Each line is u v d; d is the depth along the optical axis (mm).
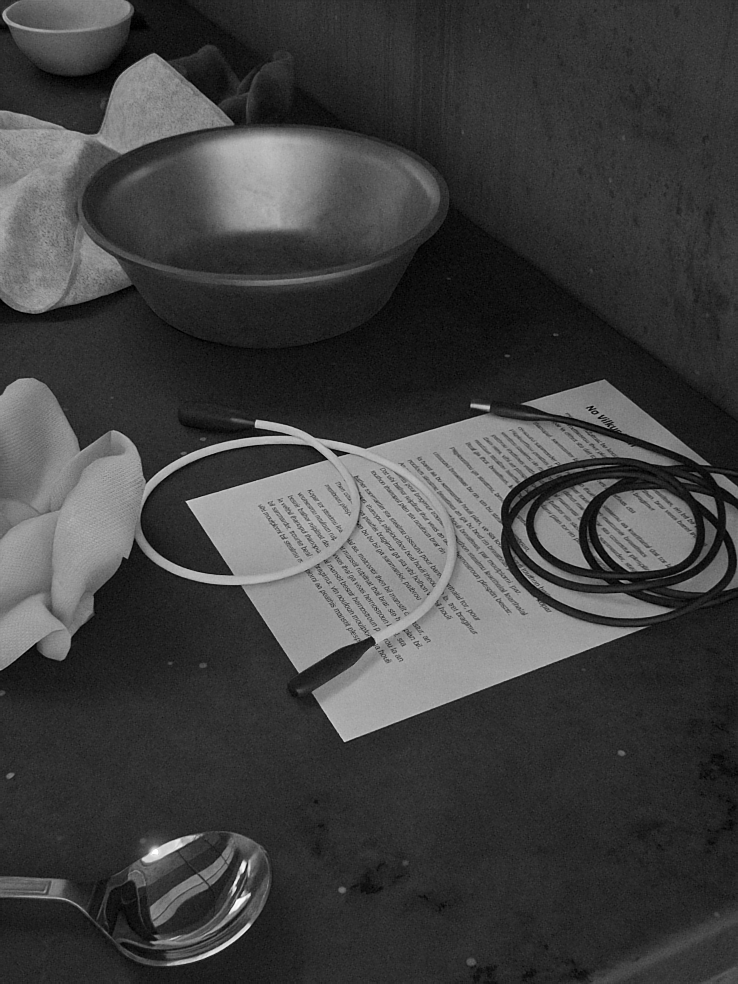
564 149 753
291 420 670
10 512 585
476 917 434
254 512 608
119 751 492
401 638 540
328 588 565
